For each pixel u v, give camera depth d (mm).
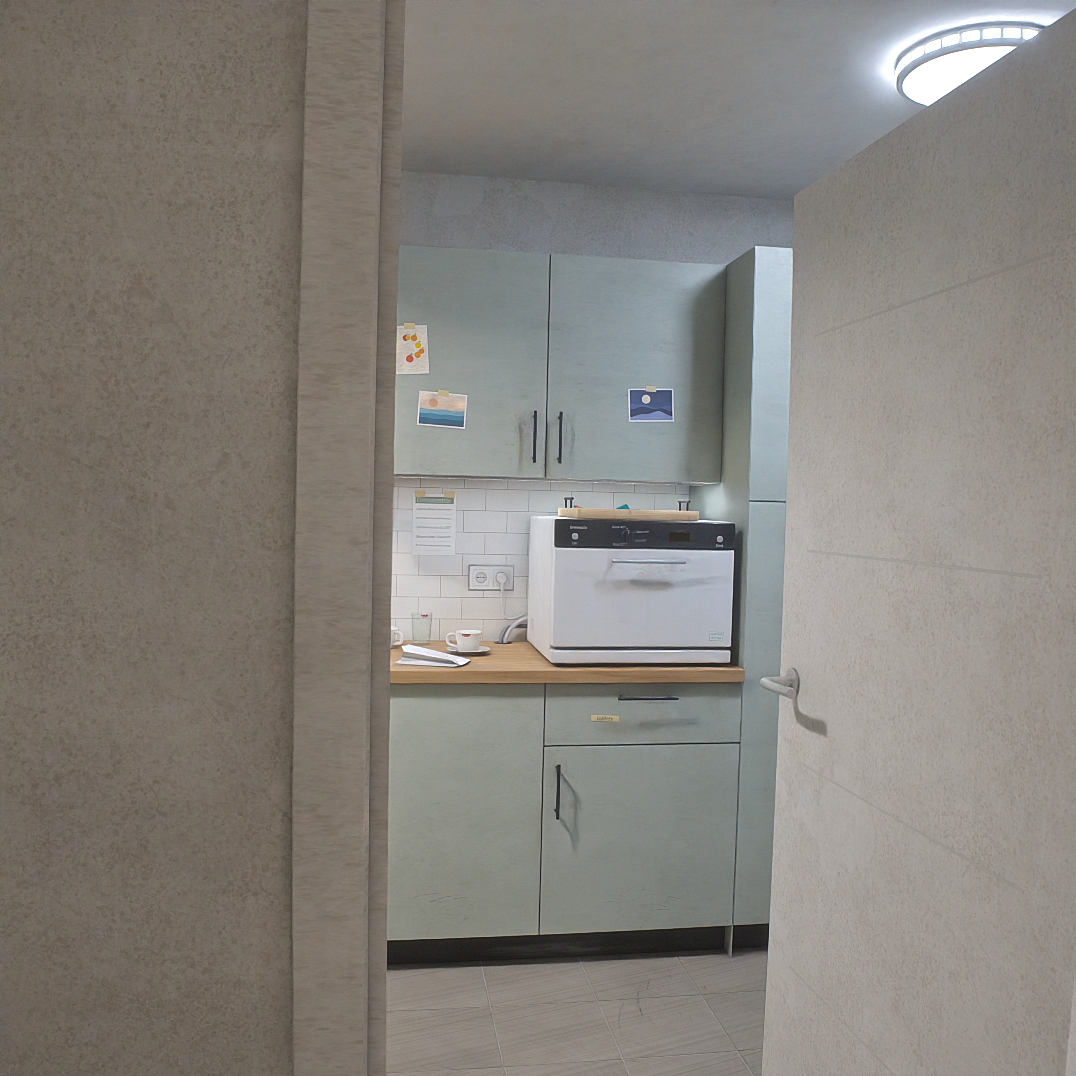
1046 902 1183
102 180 771
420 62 2497
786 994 1887
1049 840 1182
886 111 2716
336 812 807
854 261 1683
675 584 2952
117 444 782
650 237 3484
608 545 2913
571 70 2526
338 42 781
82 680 785
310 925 807
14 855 783
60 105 764
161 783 798
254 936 814
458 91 2675
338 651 801
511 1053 2449
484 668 2871
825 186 1788
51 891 788
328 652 800
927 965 1427
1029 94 1232
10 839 782
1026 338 1242
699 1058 2441
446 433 3058
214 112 782
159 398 785
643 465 3156
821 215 1804
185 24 775
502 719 2868
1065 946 1146
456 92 2682
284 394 800
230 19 780
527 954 2977
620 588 2927
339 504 797
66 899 790
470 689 2851
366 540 801
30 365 769
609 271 3113
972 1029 1315
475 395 3066
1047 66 1197
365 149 788
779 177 3309
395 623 3399
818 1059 1749
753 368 2937
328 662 801
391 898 2842
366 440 798
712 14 2206
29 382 770
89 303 774
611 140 3018
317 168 783
